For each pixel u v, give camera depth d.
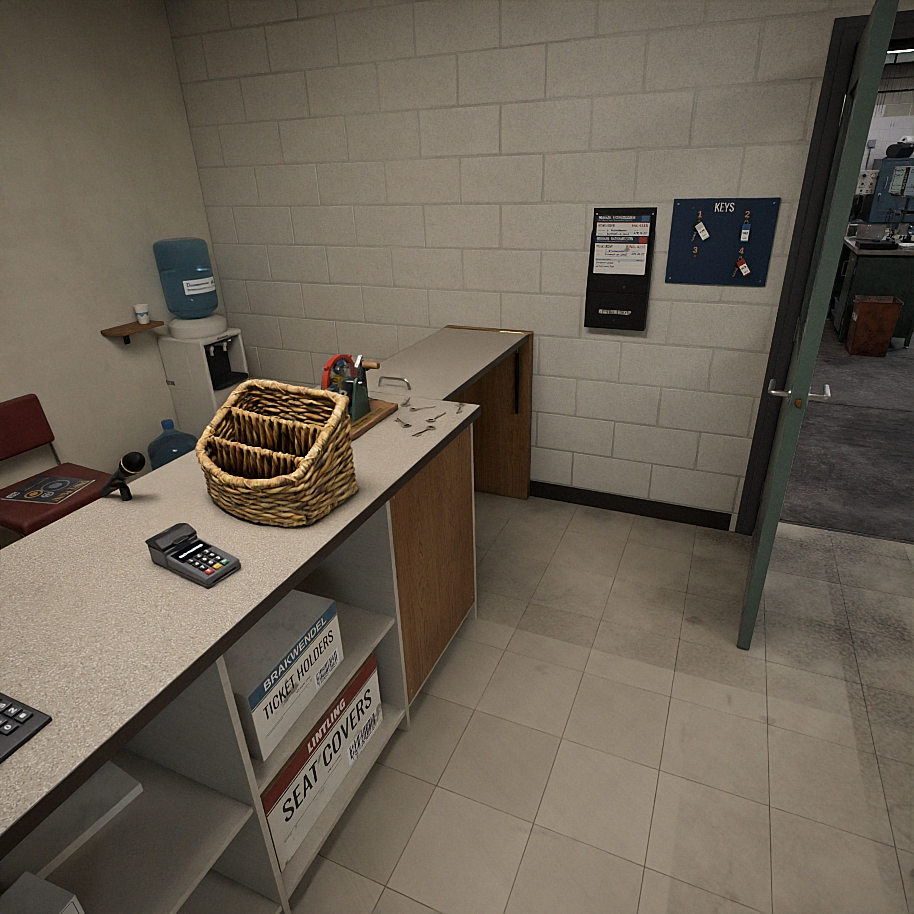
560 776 1.825
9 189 2.547
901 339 6.088
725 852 1.610
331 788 1.668
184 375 3.335
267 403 1.550
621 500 3.177
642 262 2.628
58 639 1.065
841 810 1.704
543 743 1.931
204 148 3.323
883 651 2.248
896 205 10.690
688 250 2.558
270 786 1.407
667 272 2.626
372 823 1.709
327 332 3.498
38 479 2.661
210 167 3.362
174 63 3.168
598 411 3.031
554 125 2.582
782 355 2.581
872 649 2.259
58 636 1.072
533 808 1.736
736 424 2.788
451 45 2.615
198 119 3.264
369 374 2.420
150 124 3.094
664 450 2.977
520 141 2.662
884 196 10.705
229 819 1.257
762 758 1.860
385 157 2.936
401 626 1.818
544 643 2.338
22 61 2.521
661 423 2.927
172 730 1.285
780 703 2.047
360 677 1.728
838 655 2.237
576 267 2.787
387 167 2.952
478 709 2.060
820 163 2.263
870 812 1.697
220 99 3.163
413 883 1.562
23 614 1.130
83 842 1.219
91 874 1.165
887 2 1.413
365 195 3.057
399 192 2.980
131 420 3.247
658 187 2.520
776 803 1.728
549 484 3.313
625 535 3.004
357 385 1.885
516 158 2.698
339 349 3.513
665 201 2.534
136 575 1.231
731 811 1.711
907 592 2.549
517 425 3.177
